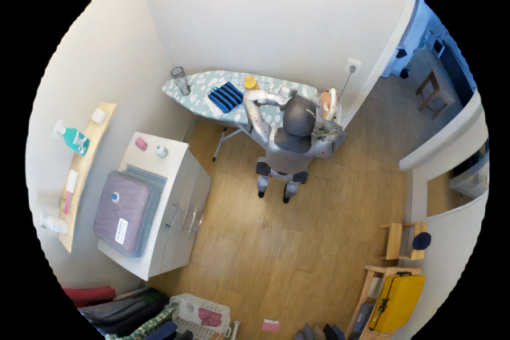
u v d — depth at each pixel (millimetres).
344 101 1285
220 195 1836
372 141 2027
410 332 598
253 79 1134
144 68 1061
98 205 914
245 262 1617
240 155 1976
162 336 559
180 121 1793
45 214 430
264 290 1520
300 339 1116
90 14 369
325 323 1357
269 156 854
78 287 571
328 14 716
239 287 1531
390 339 822
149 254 889
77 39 404
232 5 791
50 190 495
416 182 1667
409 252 1422
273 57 1106
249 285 1539
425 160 1534
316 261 1606
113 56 747
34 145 333
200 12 853
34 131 313
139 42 902
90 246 816
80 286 601
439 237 1037
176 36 1051
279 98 845
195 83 1210
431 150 1334
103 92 784
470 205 700
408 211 1681
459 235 747
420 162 1606
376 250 1605
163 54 1198
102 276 893
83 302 430
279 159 842
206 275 1568
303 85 1190
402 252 1535
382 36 699
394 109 2206
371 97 2262
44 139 420
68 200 558
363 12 620
